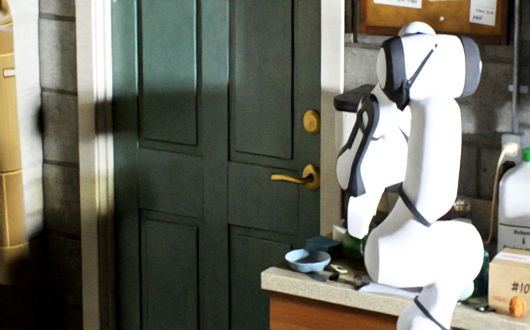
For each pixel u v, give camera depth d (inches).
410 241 110.46
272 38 166.02
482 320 128.29
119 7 177.03
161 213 178.66
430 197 108.98
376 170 122.17
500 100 149.55
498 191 144.78
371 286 135.68
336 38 157.97
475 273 113.05
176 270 178.38
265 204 169.82
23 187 172.11
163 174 177.20
